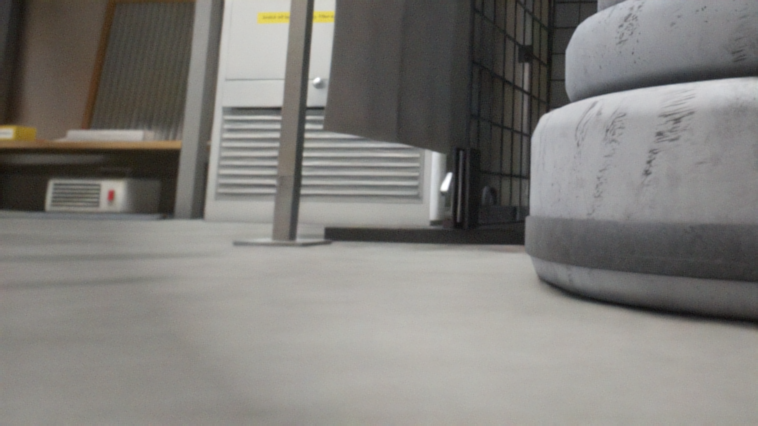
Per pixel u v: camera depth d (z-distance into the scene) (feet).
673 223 1.572
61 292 1.844
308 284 2.092
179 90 9.410
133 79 9.575
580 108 1.872
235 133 7.454
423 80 5.691
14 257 2.855
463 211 4.154
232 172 7.374
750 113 1.513
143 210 8.368
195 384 0.956
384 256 3.170
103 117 9.462
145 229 5.453
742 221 1.488
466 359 1.130
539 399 0.907
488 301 1.789
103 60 9.682
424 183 7.130
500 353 1.178
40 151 8.867
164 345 1.204
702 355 1.185
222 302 1.708
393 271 2.509
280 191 3.870
